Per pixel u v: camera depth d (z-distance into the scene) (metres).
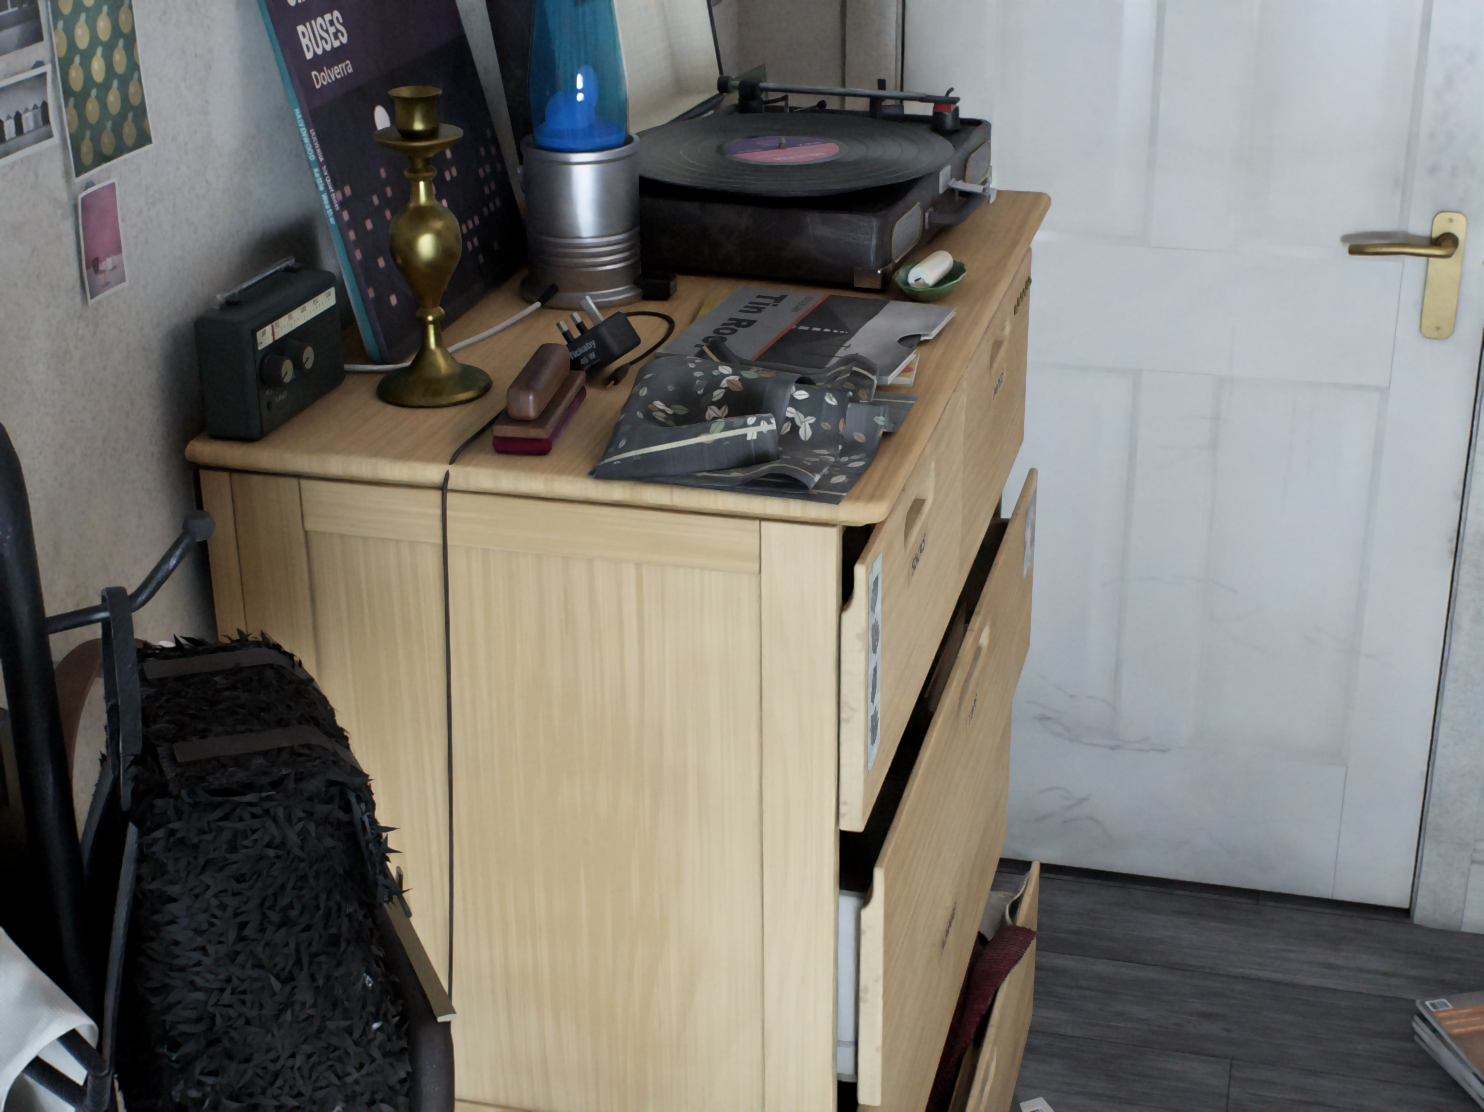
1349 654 3.091
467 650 1.576
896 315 1.764
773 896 1.584
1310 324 2.916
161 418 1.550
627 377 1.665
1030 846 3.327
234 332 1.510
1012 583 2.135
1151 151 2.887
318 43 1.645
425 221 1.572
